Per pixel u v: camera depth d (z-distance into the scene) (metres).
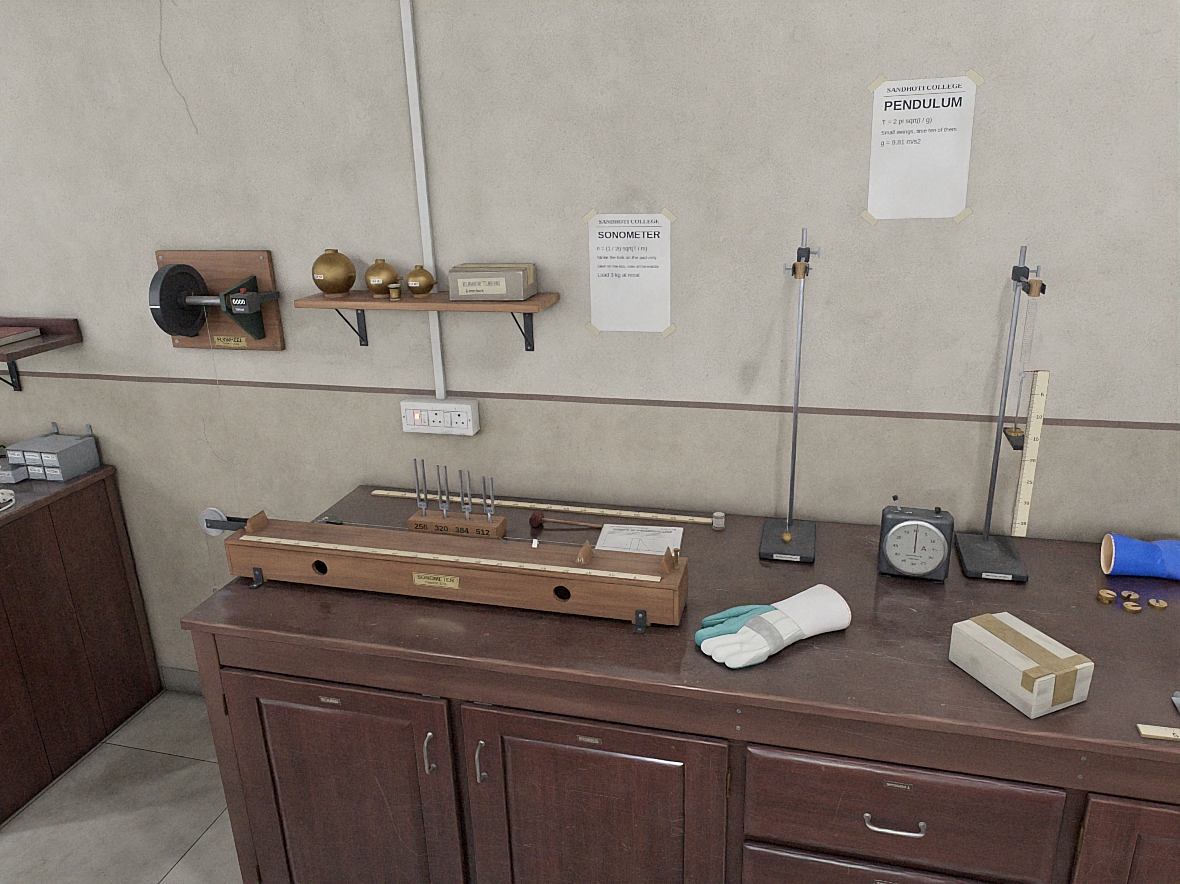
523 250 2.248
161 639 3.066
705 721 1.637
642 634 1.772
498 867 1.884
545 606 1.847
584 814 1.770
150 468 2.822
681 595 1.792
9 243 2.678
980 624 1.619
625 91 2.055
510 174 2.192
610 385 2.306
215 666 1.929
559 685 1.699
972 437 2.102
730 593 1.919
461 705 1.771
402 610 1.894
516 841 1.846
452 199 2.254
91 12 2.352
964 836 1.554
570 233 2.201
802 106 1.964
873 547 2.109
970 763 1.519
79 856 2.404
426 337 2.404
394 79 2.192
